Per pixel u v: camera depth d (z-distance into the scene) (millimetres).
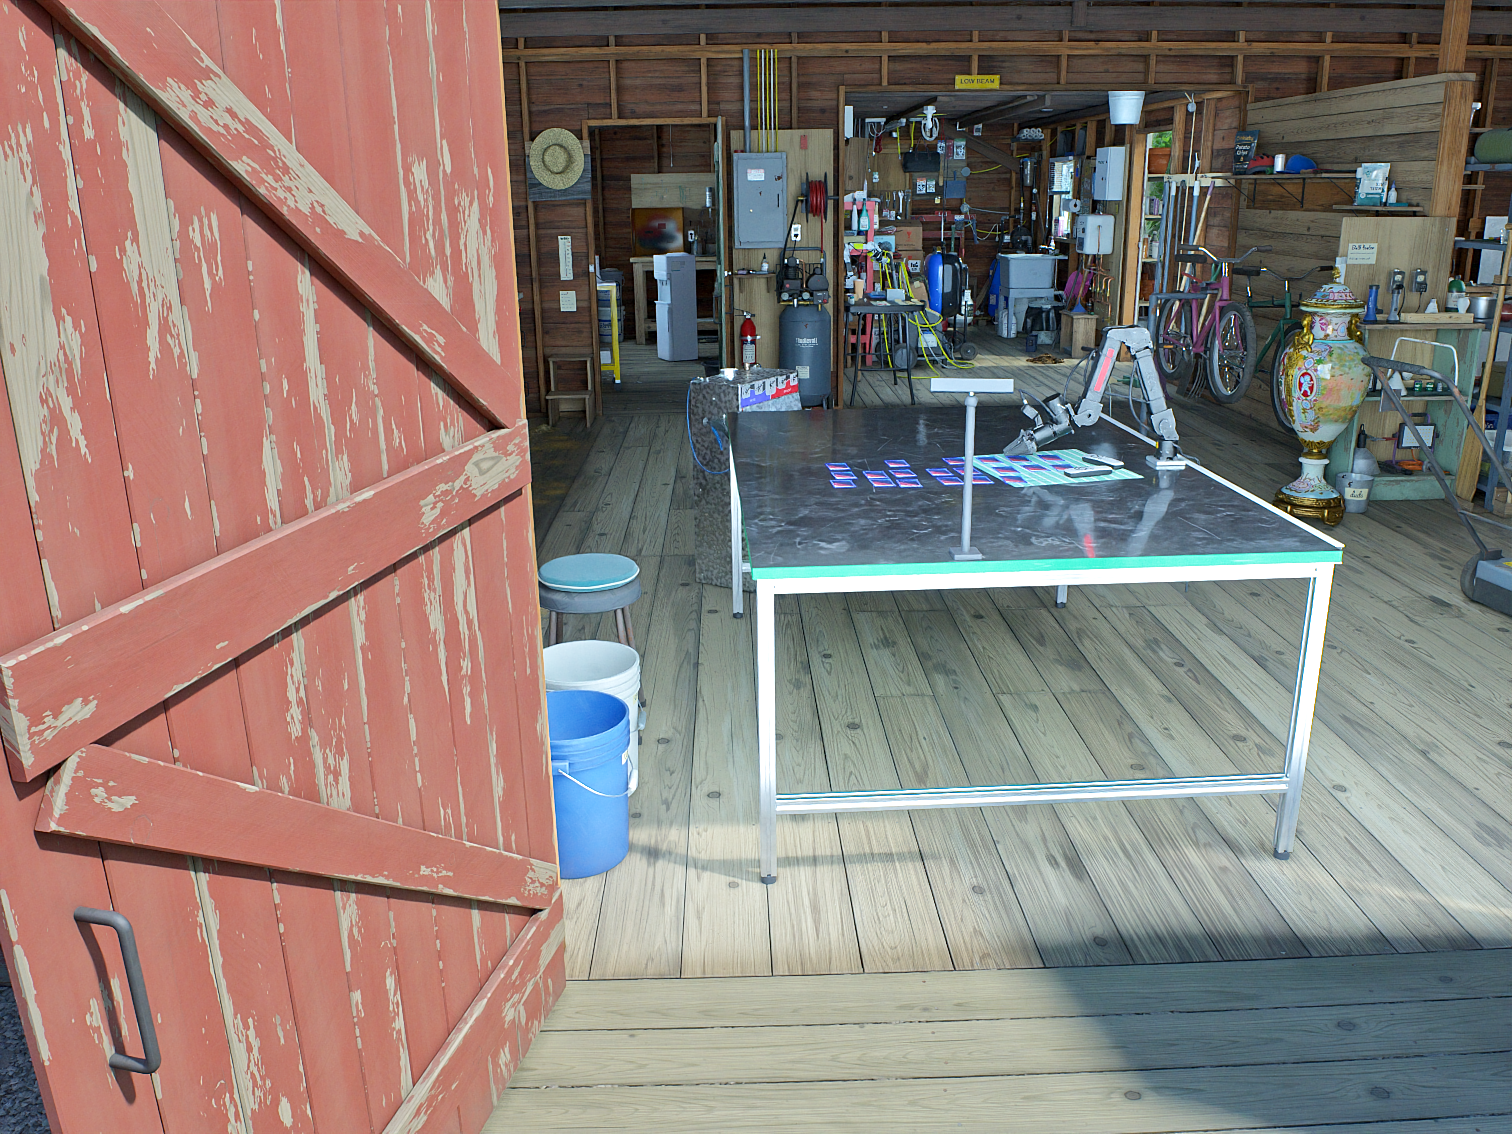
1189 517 2865
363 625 1581
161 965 1220
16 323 999
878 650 4183
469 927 1947
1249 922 2592
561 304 8486
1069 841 2938
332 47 1431
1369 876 2752
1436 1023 2254
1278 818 2822
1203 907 2652
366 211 1530
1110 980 2414
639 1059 2219
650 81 8049
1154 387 3349
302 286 1404
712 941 2572
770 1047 2245
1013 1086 2131
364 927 1620
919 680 3922
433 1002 1832
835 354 8633
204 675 1237
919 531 2784
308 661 1460
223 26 1234
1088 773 3278
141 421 1155
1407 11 7327
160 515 1189
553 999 2339
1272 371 7169
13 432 1003
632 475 6829
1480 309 5969
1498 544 5273
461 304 1806
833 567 2543
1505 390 5635
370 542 1546
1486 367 5683
